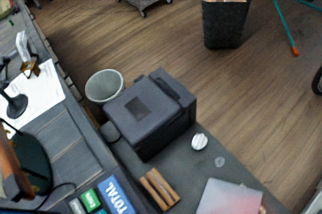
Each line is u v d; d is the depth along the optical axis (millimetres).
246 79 1544
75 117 515
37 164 442
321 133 1198
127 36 2025
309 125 1249
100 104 1305
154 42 1914
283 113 1340
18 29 850
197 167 521
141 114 474
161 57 1795
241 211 423
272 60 1606
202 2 1400
